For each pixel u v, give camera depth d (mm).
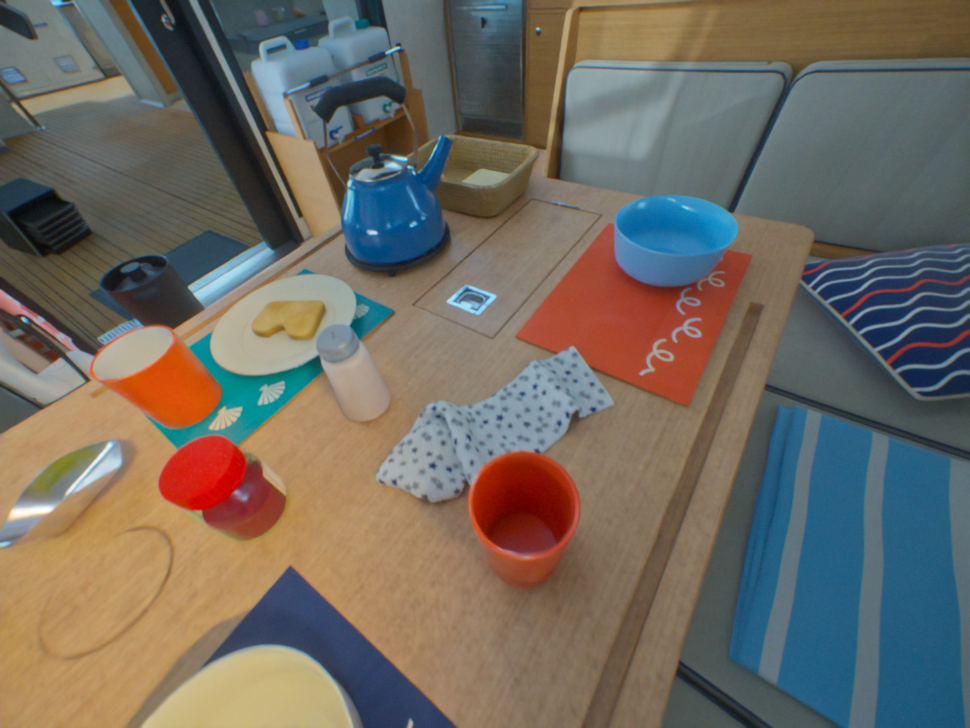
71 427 474
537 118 2470
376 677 282
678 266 458
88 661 315
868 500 622
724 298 493
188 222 2538
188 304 1545
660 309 493
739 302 493
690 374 424
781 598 545
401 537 349
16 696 307
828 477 648
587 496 355
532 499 320
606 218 649
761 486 658
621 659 289
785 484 640
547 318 503
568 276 554
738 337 475
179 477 303
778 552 580
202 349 535
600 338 471
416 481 362
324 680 264
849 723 475
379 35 1857
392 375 474
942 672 494
